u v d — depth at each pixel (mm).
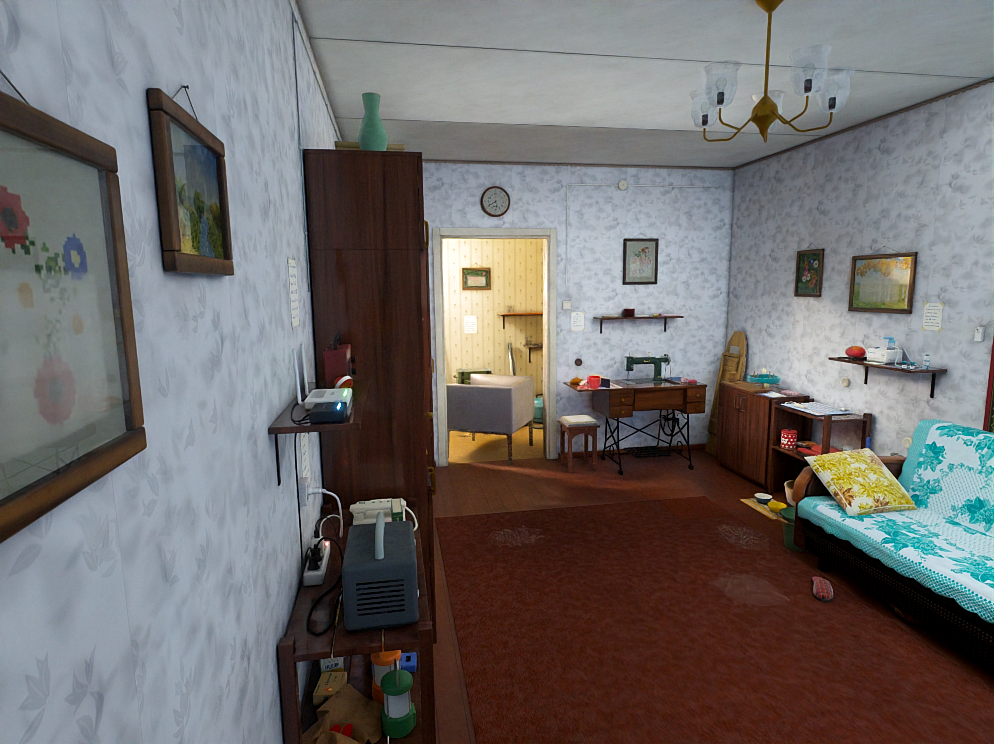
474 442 6092
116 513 640
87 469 547
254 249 1338
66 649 535
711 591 3082
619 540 3709
